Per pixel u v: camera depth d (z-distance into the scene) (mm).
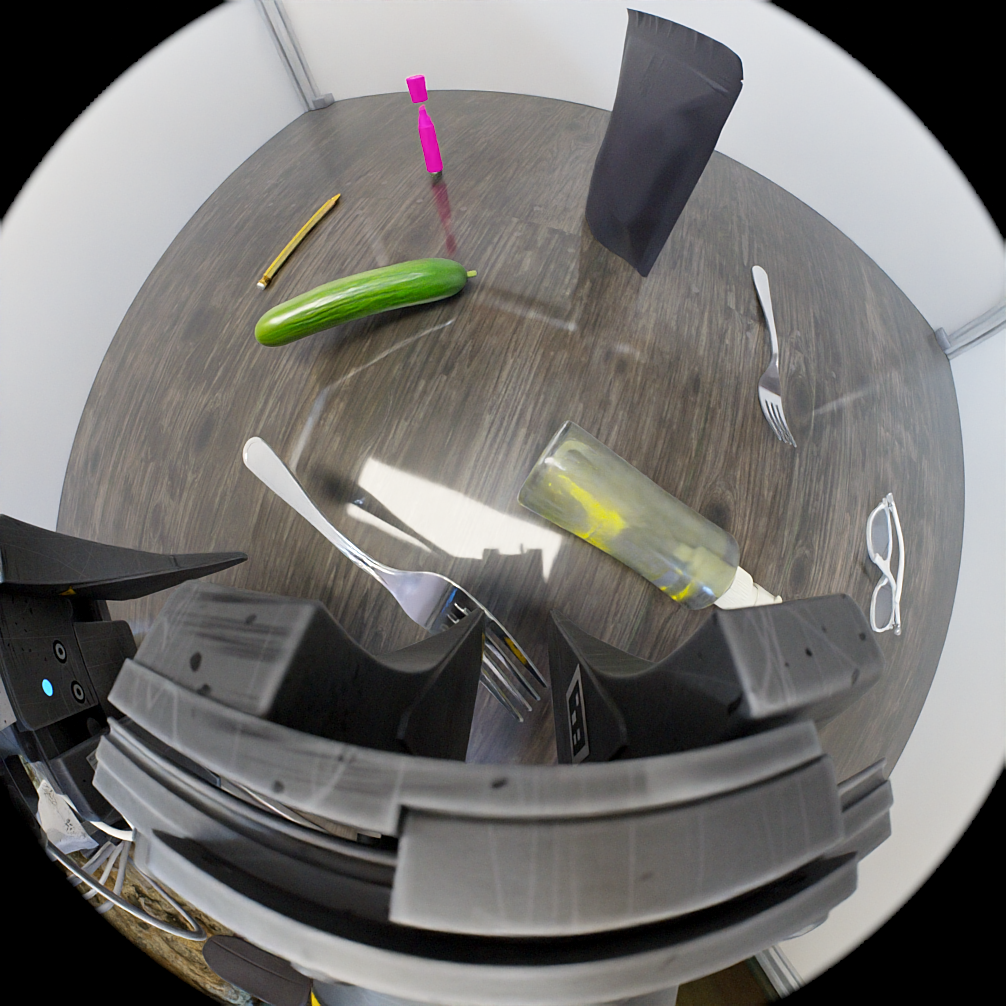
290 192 296
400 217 278
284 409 260
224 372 268
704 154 117
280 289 275
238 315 275
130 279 273
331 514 249
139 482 262
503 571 240
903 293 256
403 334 262
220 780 196
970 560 185
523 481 246
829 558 229
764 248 263
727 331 253
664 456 244
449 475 248
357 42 190
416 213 277
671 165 144
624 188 191
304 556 247
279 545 248
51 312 150
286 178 303
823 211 262
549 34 174
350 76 276
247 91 195
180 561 104
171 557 101
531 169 281
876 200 161
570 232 268
